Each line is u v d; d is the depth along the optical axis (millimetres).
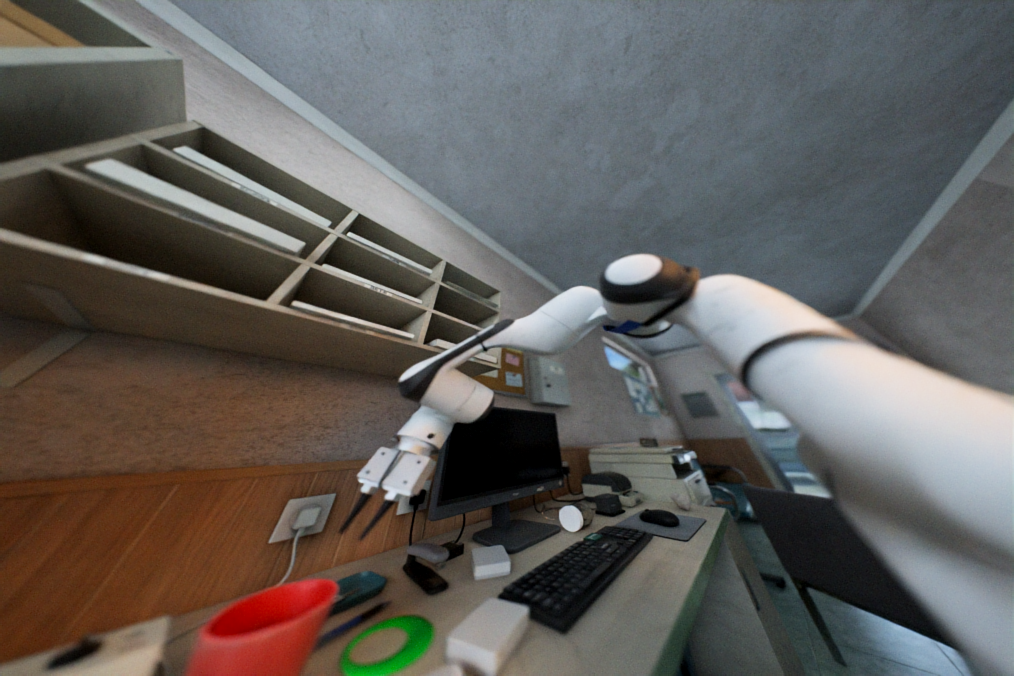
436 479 563
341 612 356
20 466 337
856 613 1166
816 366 205
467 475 609
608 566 432
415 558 471
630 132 1140
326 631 320
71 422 376
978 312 1734
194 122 428
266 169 505
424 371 377
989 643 136
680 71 955
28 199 291
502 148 1186
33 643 294
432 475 719
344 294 541
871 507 189
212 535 413
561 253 1861
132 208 338
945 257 1720
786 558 1082
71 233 357
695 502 946
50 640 300
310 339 490
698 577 422
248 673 202
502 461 707
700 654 692
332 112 1040
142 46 394
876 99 1053
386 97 1001
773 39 885
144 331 437
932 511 128
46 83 306
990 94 1049
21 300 341
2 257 267
